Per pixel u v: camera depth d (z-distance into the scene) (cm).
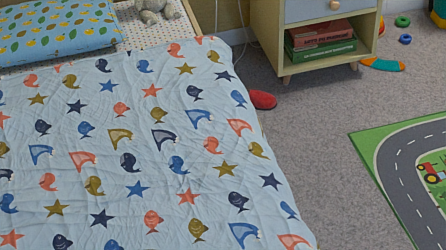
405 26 311.7
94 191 195.5
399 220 238.4
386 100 280.2
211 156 203.6
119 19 257.7
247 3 296.9
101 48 246.2
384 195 246.0
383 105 278.2
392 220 238.9
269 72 293.9
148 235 184.3
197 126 212.3
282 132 269.3
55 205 192.0
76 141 209.1
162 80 226.8
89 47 240.0
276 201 192.7
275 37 269.6
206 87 223.7
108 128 212.2
